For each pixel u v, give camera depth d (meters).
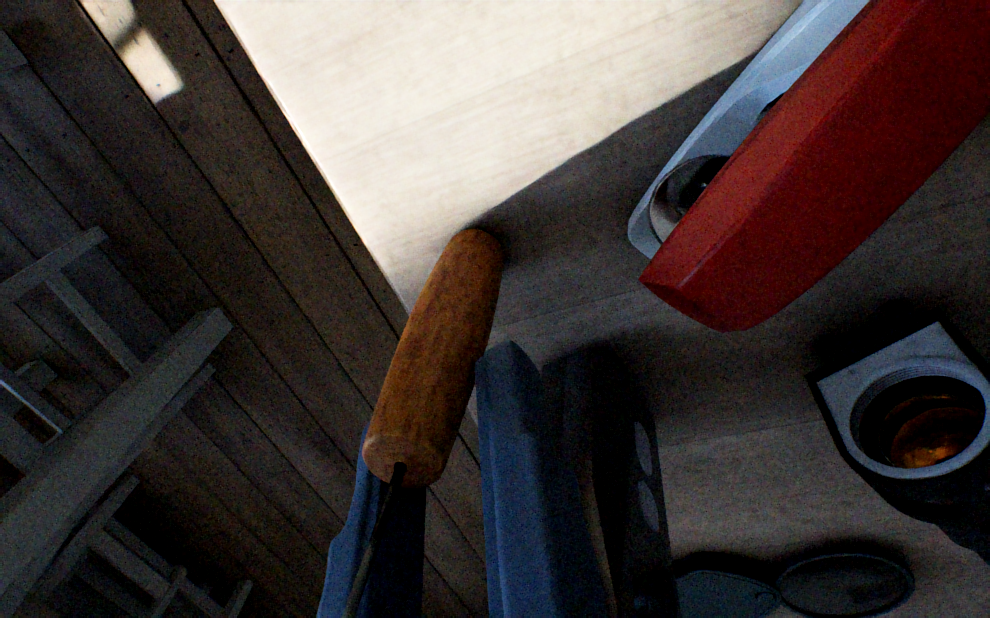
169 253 1.197
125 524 1.880
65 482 0.881
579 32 0.164
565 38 0.165
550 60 0.169
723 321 0.147
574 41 0.165
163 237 1.175
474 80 0.176
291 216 1.102
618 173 0.186
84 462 0.913
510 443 0.115
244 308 1.256
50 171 1.119
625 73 0.168
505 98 0.177
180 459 1.622
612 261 0.205
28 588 0.922
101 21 0.936
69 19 0.941
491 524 0.105
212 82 0.970
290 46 0.177
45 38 0.965
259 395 1.416
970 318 0.199
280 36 0.176
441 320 0.155
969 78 0.115
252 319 1.272
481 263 0.183
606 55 0.166
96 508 1.618
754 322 0.146
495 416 0.125
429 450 0.125
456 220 0.204
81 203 1.154
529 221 0.201
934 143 0.120
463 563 1.731
